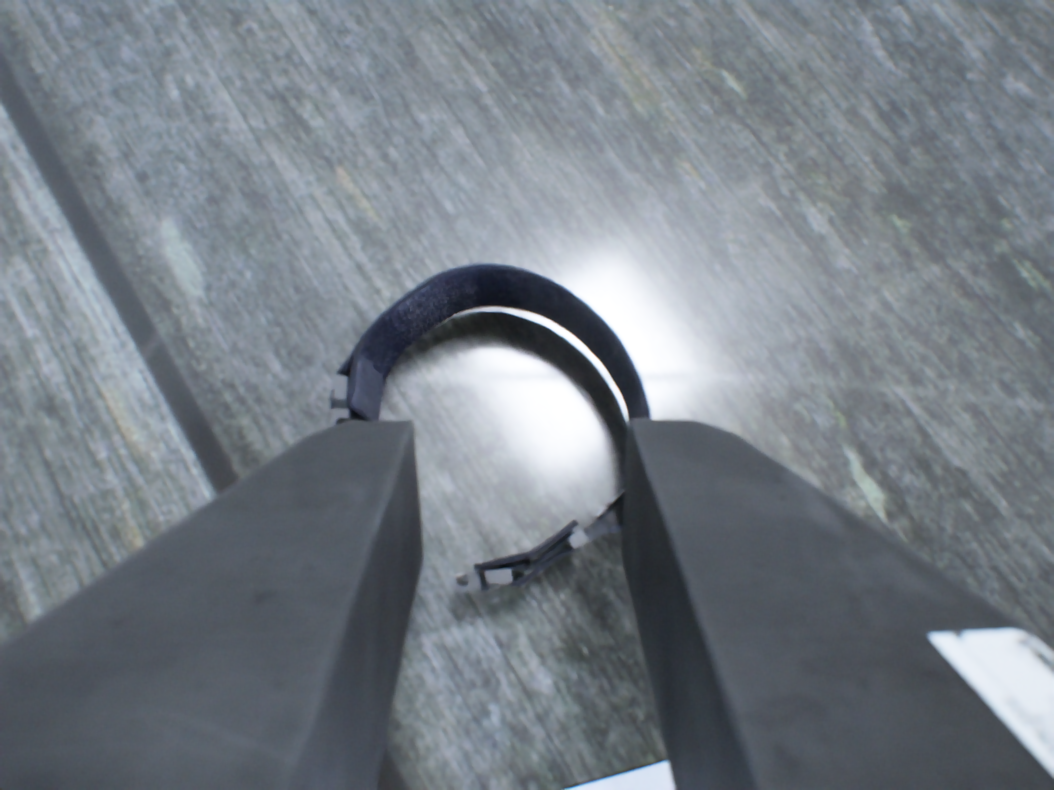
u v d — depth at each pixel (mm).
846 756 52
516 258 162
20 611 139
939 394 157
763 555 75
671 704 78
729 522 81
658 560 85
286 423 150
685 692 71
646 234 165
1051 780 51
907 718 55
